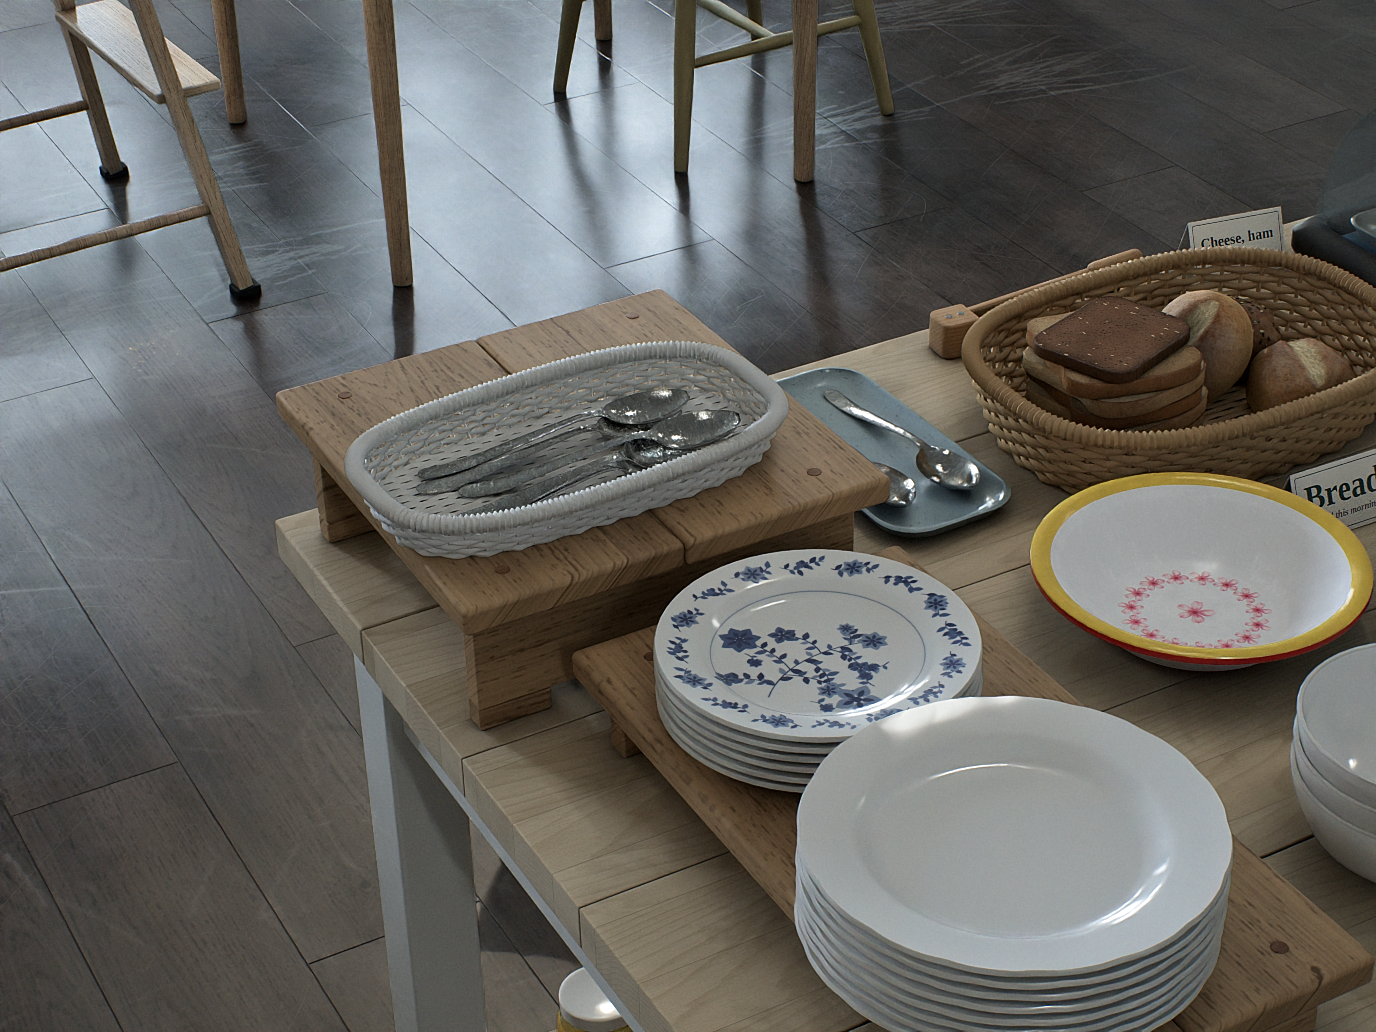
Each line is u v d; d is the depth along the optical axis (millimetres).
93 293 3821
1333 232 2084
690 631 1491
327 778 2824
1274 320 1950
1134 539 1733
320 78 4499
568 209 4030
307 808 2780
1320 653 1653
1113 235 3913
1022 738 1367
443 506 1617
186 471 3382
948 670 1452
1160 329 1837
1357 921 1436
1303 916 1347
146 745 2881
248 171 4176
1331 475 1762
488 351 1798
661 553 1576
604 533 1592
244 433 3463
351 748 2869
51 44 4660
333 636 3055
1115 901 1267
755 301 3755
